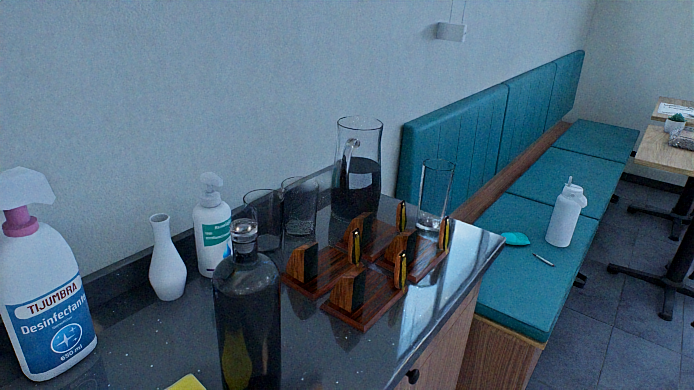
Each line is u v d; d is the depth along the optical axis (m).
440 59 1.453
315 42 0.933
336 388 0.570
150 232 0.745
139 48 0.634
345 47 1.022
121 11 0.598
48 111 0.564
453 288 0.770
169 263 0.676
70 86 0.576
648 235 2.822
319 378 0.583
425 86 1.425
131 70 0.634
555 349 1.885
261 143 0.895
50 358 0.546
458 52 1.554
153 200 0.731
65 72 0.566
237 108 0.816
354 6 1.002
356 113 1.145
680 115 2.214
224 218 0.718
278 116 0.911
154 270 0.676
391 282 0.760
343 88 1.065
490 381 1.469
